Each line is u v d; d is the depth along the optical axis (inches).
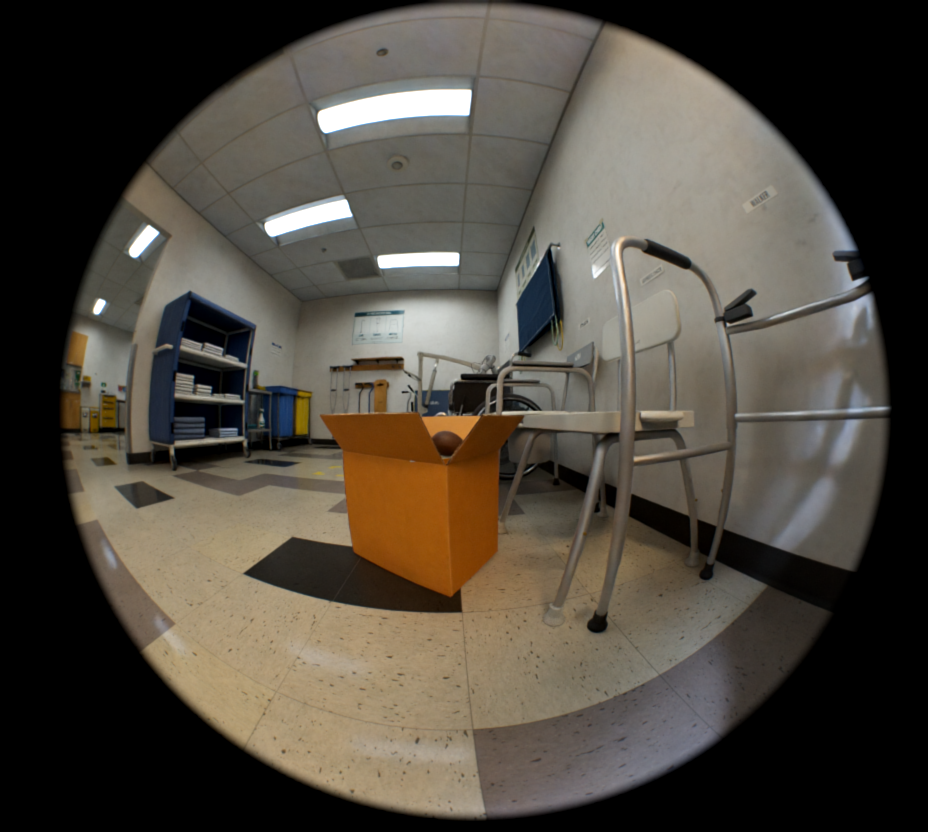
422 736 4.84
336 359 154.29
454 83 26.37
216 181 28.99
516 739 4.69
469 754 3.67
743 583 10.77
